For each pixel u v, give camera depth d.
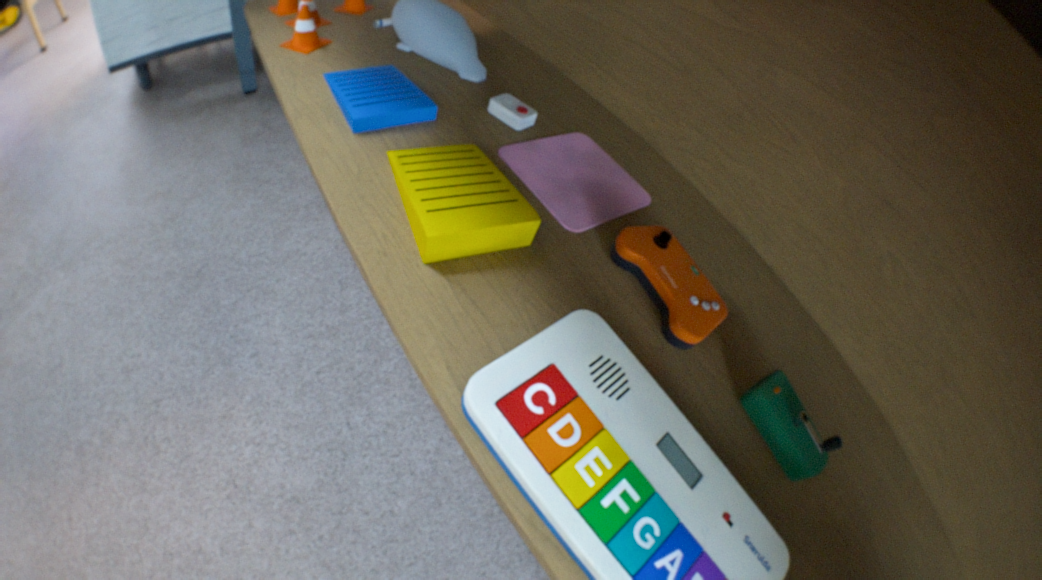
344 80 0.526
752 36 0.416
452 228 0.360
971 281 0.277
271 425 0.465
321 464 0.456
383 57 0.604
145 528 0.334
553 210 0.465
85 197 0.559
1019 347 0.222
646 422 0.302
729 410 0.366
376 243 0.380
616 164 0.562
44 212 0.508
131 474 0.363
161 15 0.608
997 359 0.253
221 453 0.424
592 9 0.600
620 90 0.633
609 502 0.255
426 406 0.538
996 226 0.233
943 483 0.331
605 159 0.562
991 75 0.180
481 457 0.289
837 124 0.374
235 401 0.467
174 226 0.587
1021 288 0.213
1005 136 0.191
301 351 0.534
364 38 0.637
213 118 0.766
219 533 0.368
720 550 0.249
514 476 0.271
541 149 0.534
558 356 0.319
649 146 0.631
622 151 0.595
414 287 0.362
